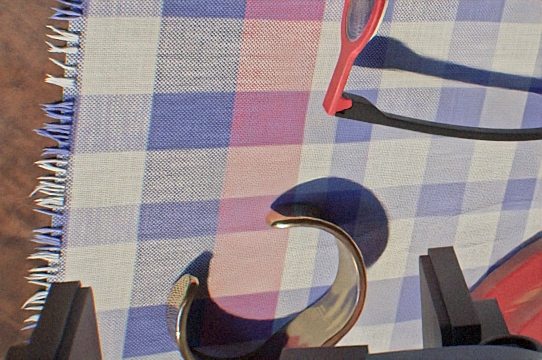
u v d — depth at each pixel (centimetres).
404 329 49.0
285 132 42.5
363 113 41.0
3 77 36.8
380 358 19.8
